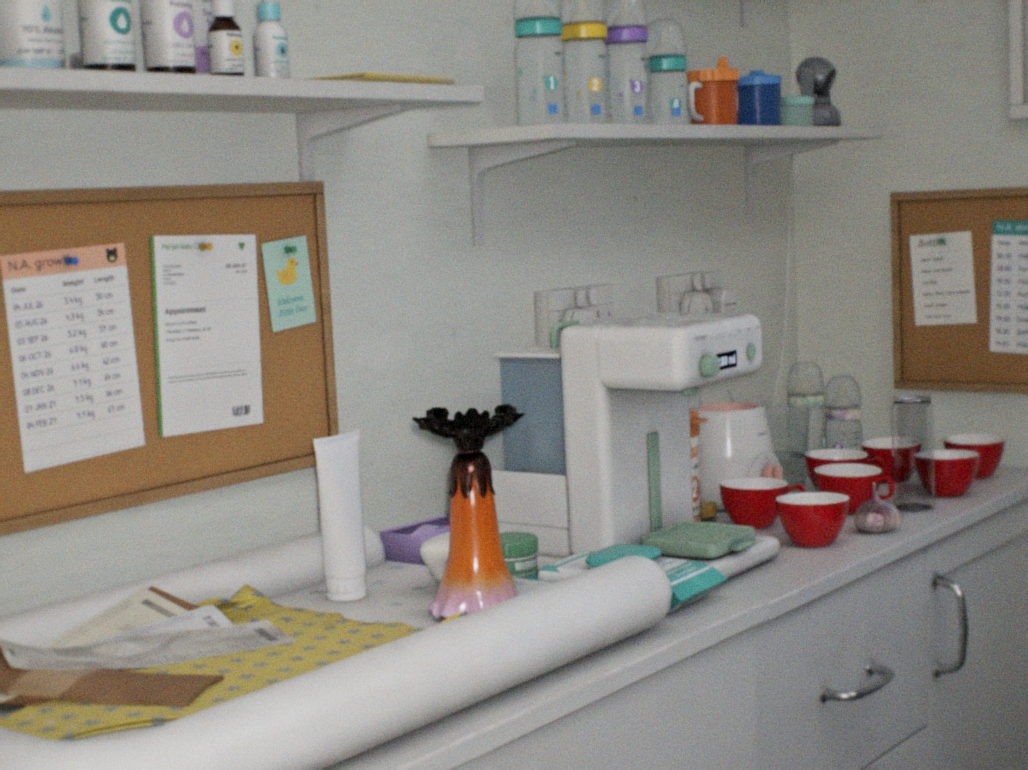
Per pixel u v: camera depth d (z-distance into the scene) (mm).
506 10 2163
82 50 1463
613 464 1924
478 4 2116
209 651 1485
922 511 2280
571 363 1923
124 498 1665
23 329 1565
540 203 2237
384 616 1602
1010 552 2453
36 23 1384
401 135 2007
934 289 2662
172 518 1739
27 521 1573
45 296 1584
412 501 2047
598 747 1493
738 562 1932
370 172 1965
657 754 1574
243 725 1170
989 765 2416
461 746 1315
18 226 1558
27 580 1596
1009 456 2634
